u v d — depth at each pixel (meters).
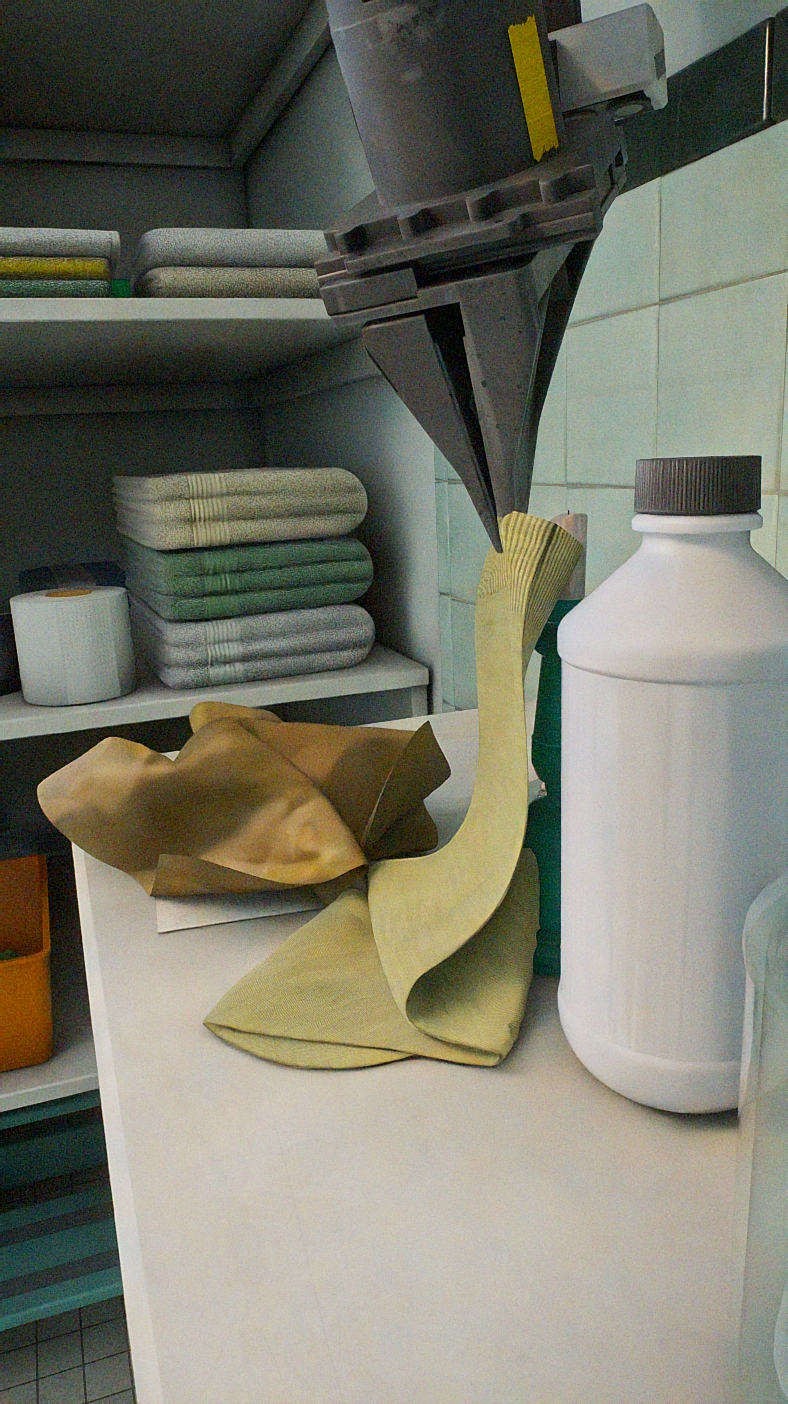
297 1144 0.260
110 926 0.388
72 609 0.891
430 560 0.985
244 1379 0.193
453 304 0.282
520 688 0.295
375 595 1.164
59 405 1.474
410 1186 0.243
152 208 1.480
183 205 1.494
